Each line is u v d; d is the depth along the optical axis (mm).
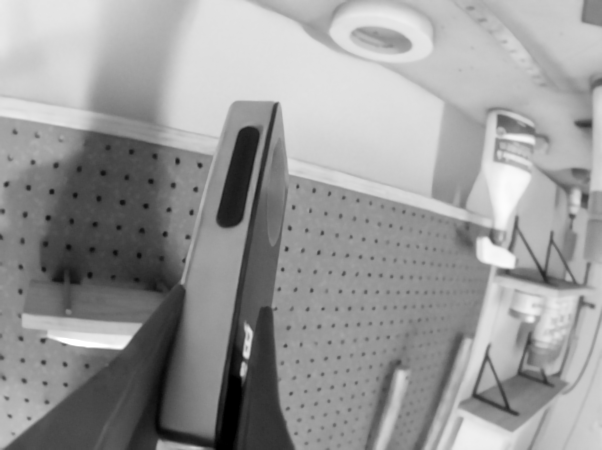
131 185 363
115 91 360
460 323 749
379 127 575
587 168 766
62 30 311
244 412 65
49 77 314
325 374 548
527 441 1502
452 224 676
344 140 540
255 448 59
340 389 571
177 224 397
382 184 553
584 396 1560
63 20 308
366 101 554
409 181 629
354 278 551
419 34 382
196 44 401
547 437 1678
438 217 648
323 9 414
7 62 282
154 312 80
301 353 516
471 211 756
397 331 628
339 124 531
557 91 447
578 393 1598
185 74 401
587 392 1552
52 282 315
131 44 359
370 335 590
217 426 74
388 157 594
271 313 89
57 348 332
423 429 748
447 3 336
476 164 748
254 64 446
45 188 312
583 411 1538
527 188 926
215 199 102
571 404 1615
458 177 713
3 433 290
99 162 341
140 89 375
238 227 97
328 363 548
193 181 401
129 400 60
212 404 76
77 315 259
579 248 1375
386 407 604
